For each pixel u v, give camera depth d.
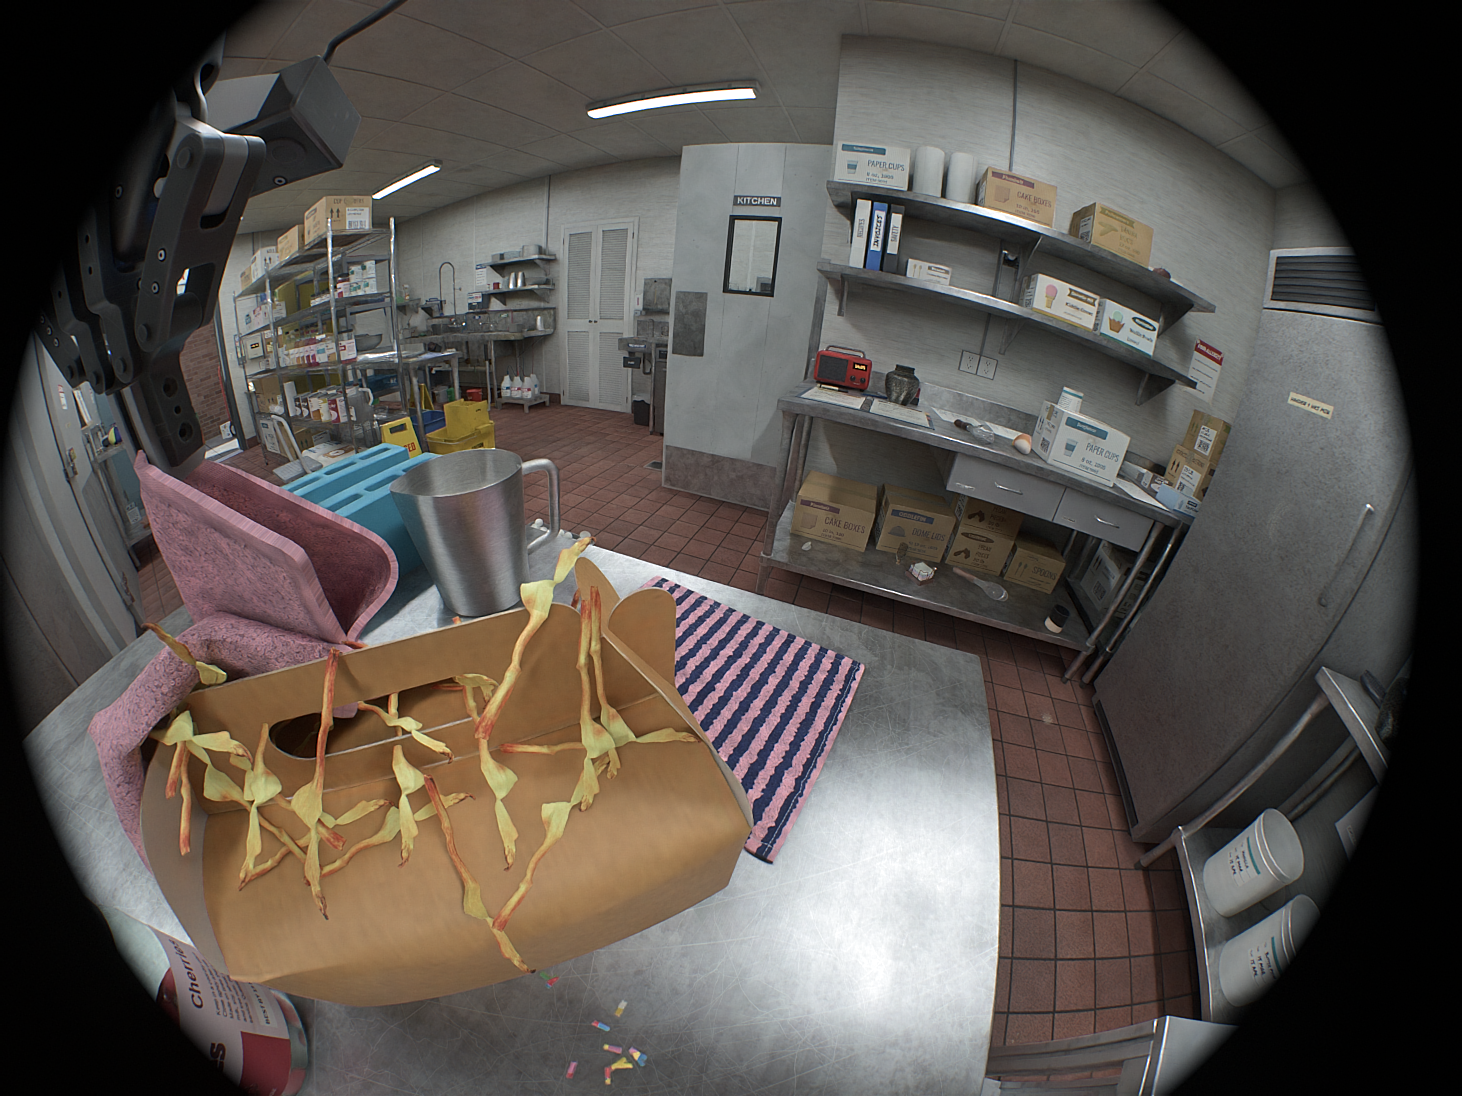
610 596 0.191
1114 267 1.025
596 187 3.369
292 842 0.086
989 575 1.805
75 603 0.494
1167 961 0.434
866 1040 0.127
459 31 0.861
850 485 2.033
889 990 0.152
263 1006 0.061
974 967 0.154
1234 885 0.361
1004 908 0.765
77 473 0.576
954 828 0.242
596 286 3.927
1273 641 0.493
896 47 0.982
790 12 0.921
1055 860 0.855
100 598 0.625
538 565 0.480
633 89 1.741
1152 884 0.673
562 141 2.532
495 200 3.725
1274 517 0.540
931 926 0.183
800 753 0.297
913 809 0.258
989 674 1.571
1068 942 0.624
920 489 2.047
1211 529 0.819
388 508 0.393
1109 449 1.088
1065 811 0.993
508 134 2.230
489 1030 0.118
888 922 0.189
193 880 0.057
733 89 1.654
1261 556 0.584
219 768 0.083
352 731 0.146
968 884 0.204
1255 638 0.563
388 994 0.095
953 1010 0.133
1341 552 0.284
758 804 0.260
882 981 0.157
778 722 0.321
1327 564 0.338
